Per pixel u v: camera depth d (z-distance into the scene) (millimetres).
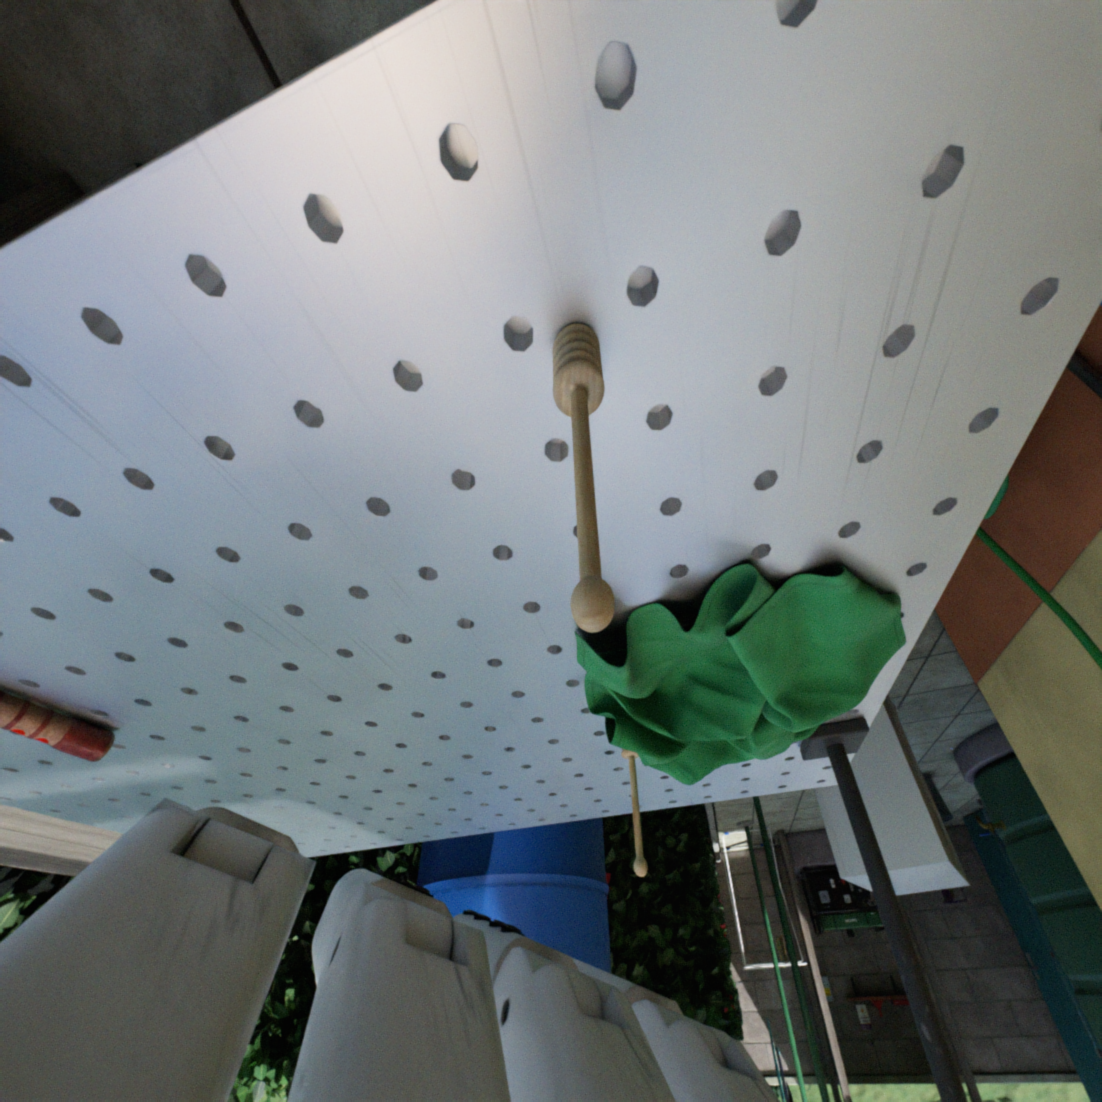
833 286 169
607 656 348
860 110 135
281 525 243
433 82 128
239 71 723
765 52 126
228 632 310
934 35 125
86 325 169
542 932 978
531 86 129
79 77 720
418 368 185
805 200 150
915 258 164
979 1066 3896
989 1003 4057
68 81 723
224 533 245
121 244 151
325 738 441
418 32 121
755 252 161
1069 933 2408
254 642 320
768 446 219
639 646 333
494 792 580
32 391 186
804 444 219
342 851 775
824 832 4601
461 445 212
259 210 146
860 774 1705
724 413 206
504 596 294
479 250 157
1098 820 1031
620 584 290
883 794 1635
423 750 472
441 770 516
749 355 187
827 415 208
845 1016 4294
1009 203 153
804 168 144
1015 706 1231
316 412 208
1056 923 2478
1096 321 839
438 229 152
